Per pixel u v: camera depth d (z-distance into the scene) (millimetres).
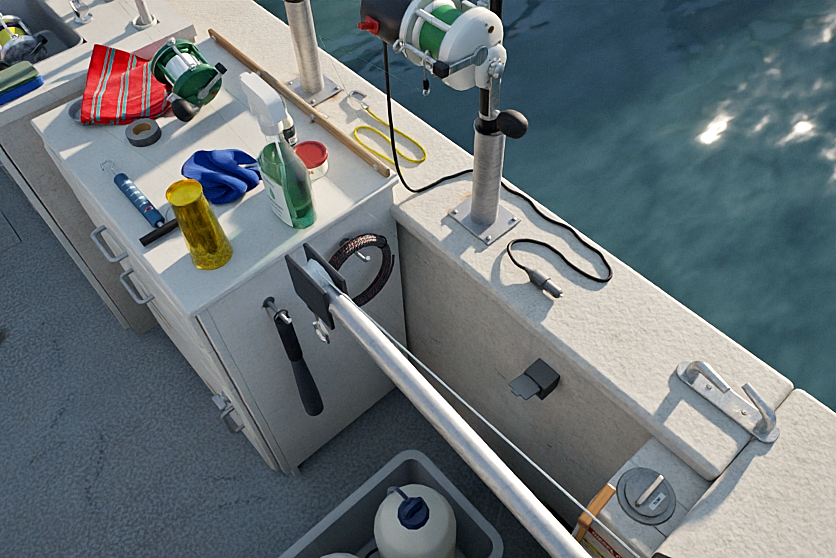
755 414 973
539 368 1193
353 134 1391
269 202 1147
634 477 958
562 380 1189
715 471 934
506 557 1602
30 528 1682
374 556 1609
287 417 1499
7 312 2096
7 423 1862
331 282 735
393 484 1527
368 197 1187
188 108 1215
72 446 1813
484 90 979
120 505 1710
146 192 1207
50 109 1420
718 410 986
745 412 975
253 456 1779
